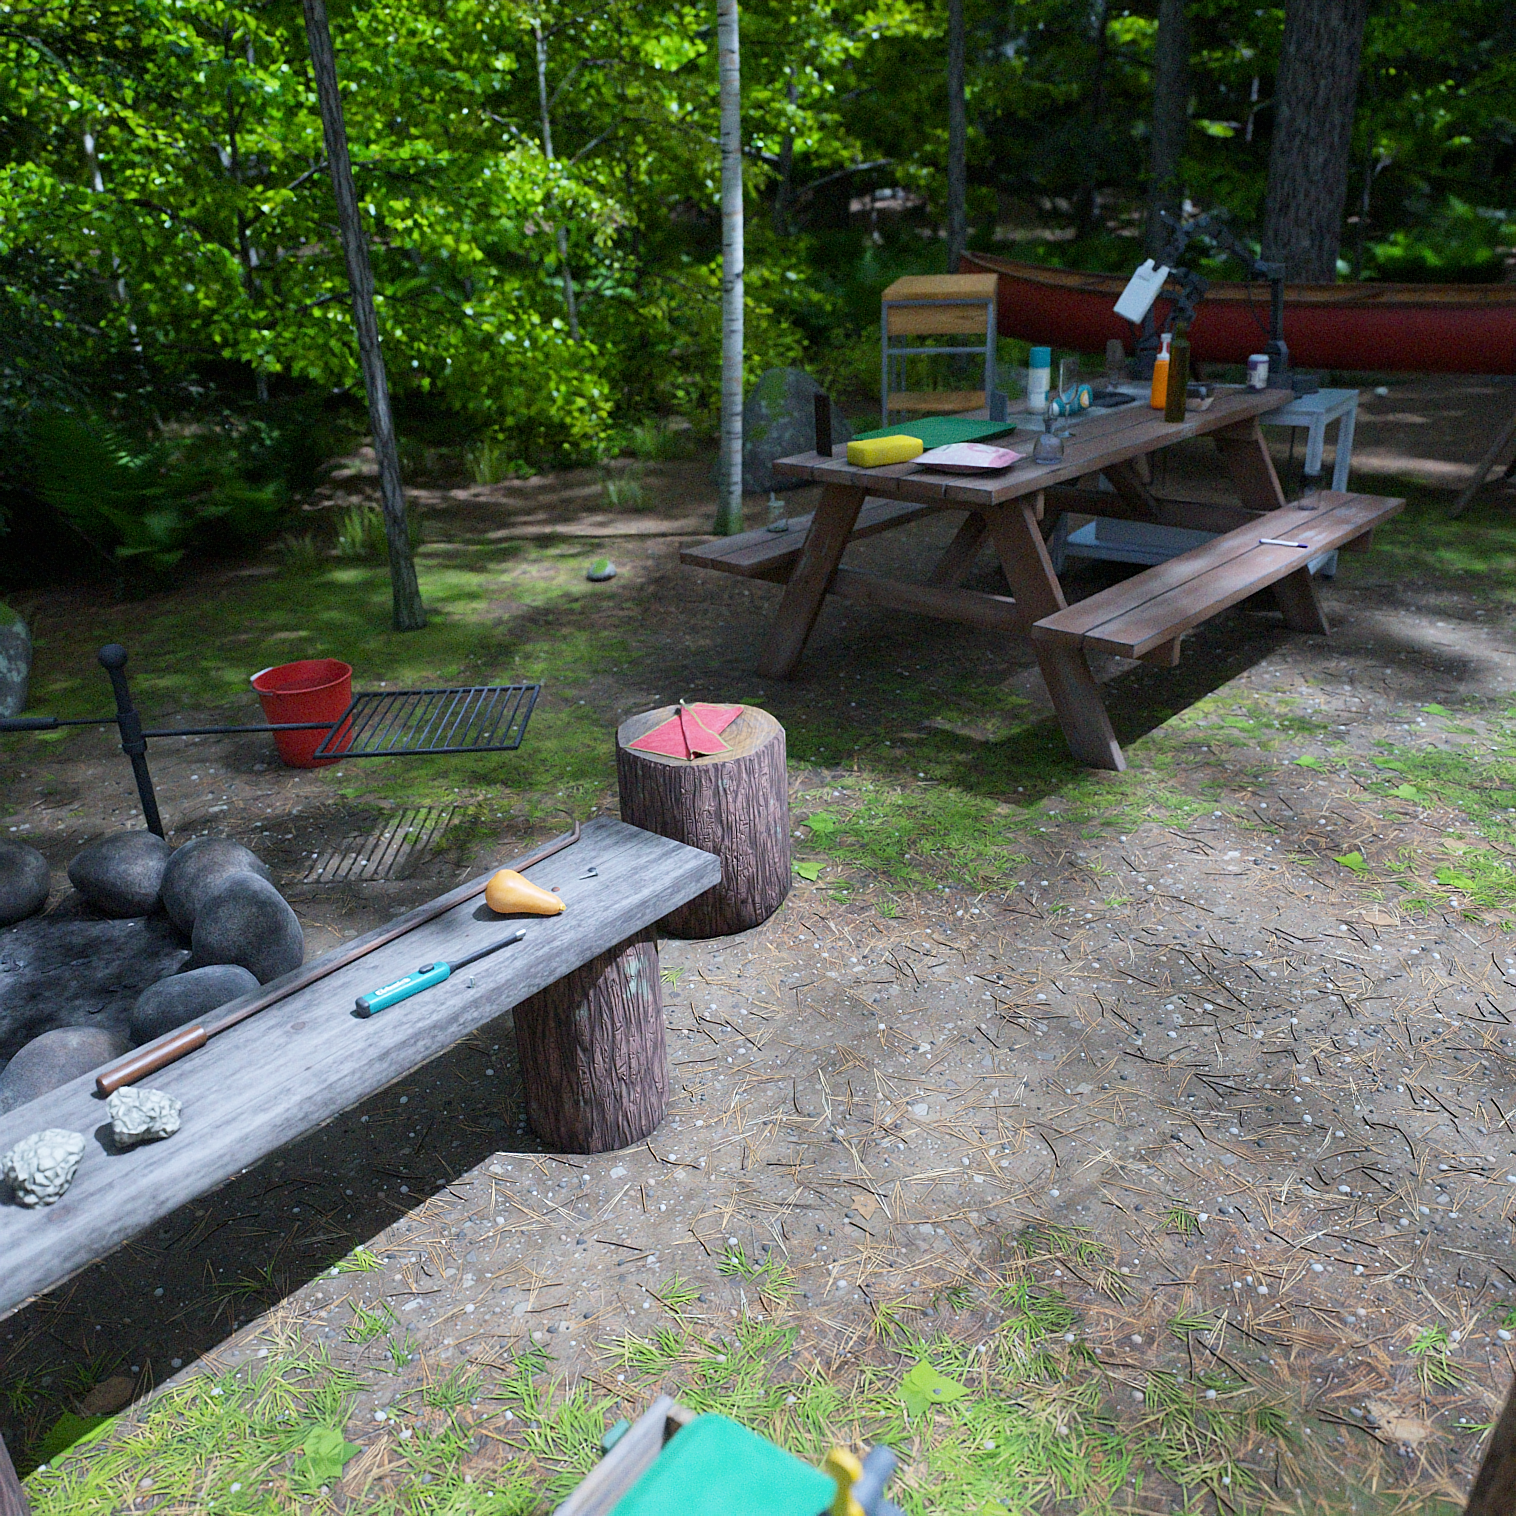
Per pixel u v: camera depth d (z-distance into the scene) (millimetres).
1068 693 3533
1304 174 8700
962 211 9485
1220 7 11829
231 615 5187
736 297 5619
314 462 6424
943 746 3704
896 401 6380
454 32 7245
